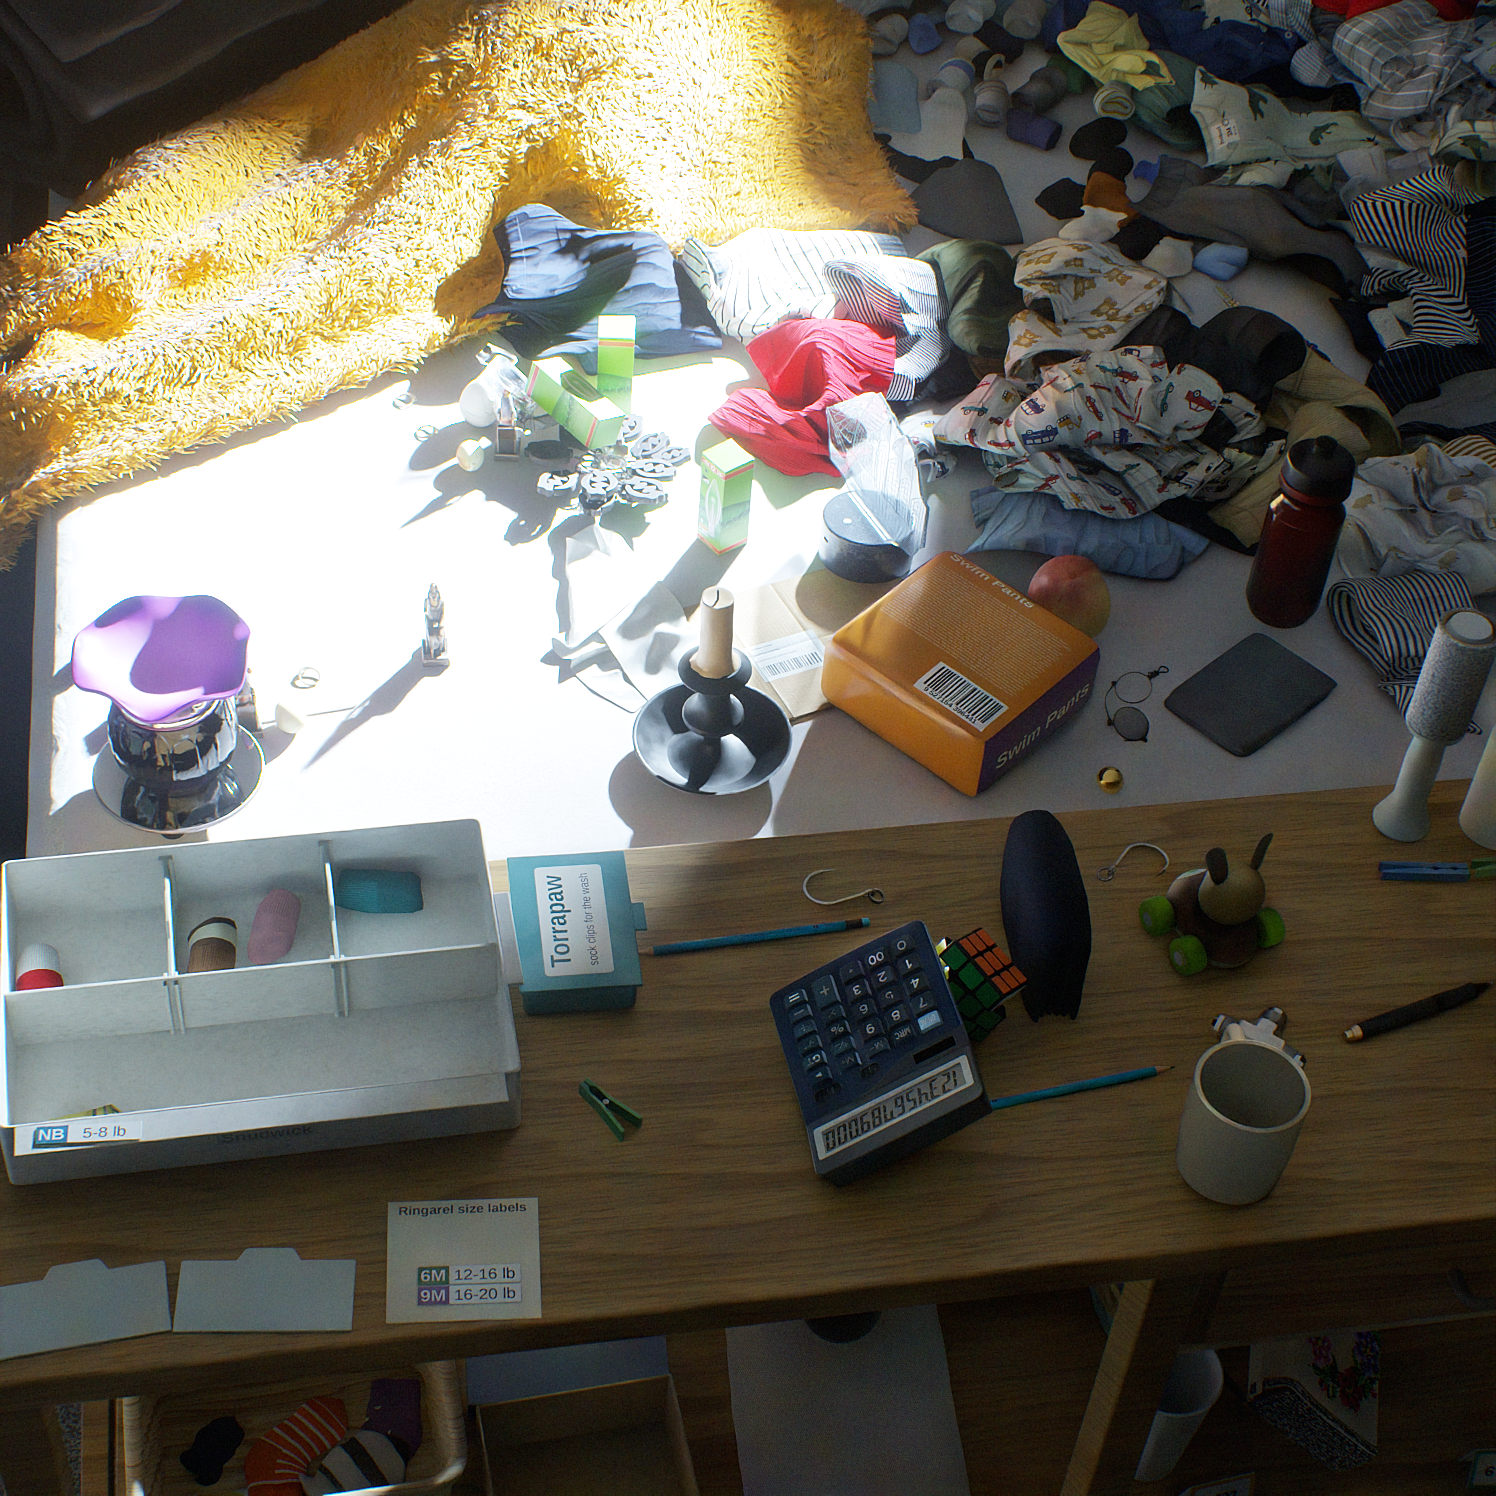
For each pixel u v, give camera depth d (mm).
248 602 2445
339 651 2404
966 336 2712
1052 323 2740
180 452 2580
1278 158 3079
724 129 2893
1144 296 2725
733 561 2533
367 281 2695
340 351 2681
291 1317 1708
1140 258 2937
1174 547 2505
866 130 3033
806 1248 1775
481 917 1967
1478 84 3077
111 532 2508
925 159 3058
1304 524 2410
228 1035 1872
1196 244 2986
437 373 2722
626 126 2799
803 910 1997
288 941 1910
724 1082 1873
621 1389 2176
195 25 2820
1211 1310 1907
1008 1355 2299
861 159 3003
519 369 2735
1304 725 2414
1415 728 2011
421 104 2846
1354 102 3188
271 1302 1715
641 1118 1832
